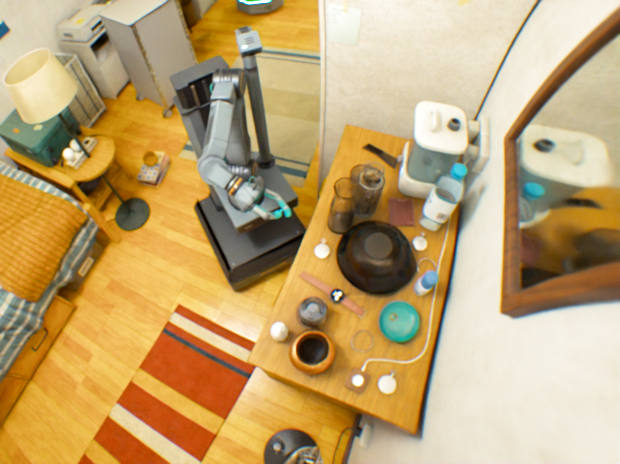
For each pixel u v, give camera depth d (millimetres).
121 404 1550
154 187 2385
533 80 640
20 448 1481
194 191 2305
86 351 1781
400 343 771
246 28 1092
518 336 461
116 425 1481
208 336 1703
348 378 751
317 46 2924
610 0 500
